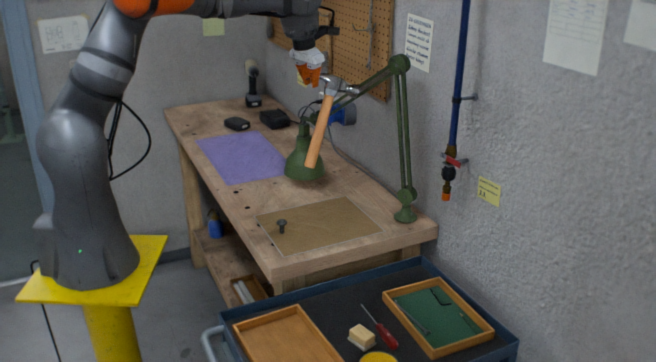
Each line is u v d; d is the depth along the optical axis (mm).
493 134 1379
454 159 1401
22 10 2215
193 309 2664
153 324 2554
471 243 1543
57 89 2419
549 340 1319
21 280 2822
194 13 1311
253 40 2748
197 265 2969
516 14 1230
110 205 1382
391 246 1614
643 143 996
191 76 2679
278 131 2375
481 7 1329
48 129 1255
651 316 1039
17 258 3013
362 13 1809
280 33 2506
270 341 1310
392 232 1627
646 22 941
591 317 1184
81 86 1260
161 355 2368
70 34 2350
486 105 1383
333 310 1427
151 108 2652
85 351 2368
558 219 1230
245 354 1269
